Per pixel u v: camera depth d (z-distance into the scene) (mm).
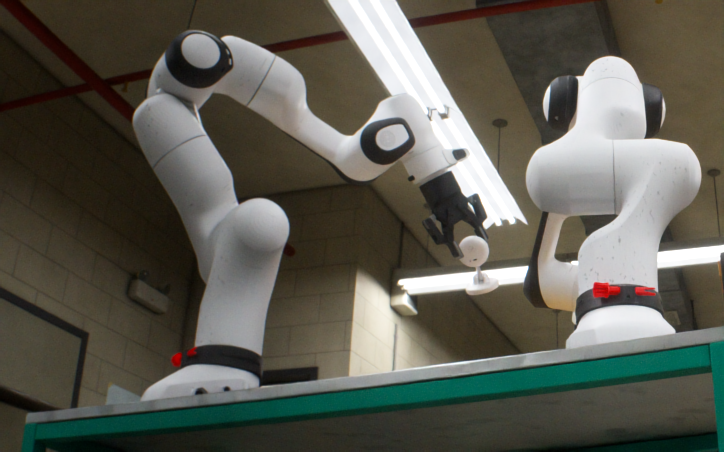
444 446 1275
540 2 3587
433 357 6616
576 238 6772
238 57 1432
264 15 4071
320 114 4916
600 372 921
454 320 7214
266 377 5137
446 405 1062
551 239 1711
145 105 1290
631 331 1051
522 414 1127
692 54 4765
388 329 5810
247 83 1448
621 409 1139
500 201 4868
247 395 996
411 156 1681
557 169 1223
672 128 5444
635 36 4576
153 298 4933
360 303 5405
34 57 4046
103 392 4442
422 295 6534
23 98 3690
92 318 4425
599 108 1322
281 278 5427
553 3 3589
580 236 6746
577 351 935
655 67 4845
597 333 1052
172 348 5176
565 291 1715
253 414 985
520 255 6971
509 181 5868
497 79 4804
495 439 1251
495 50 4565
